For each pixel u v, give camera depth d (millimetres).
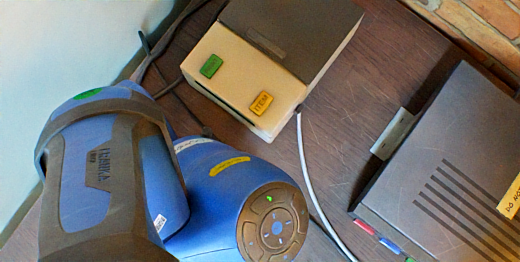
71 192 375
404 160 772
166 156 501
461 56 850
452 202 766
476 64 849
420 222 763
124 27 832
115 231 333
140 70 847
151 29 930
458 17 794
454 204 766
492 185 769
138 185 384
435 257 759
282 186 502
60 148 437
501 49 786
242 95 750
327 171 832
